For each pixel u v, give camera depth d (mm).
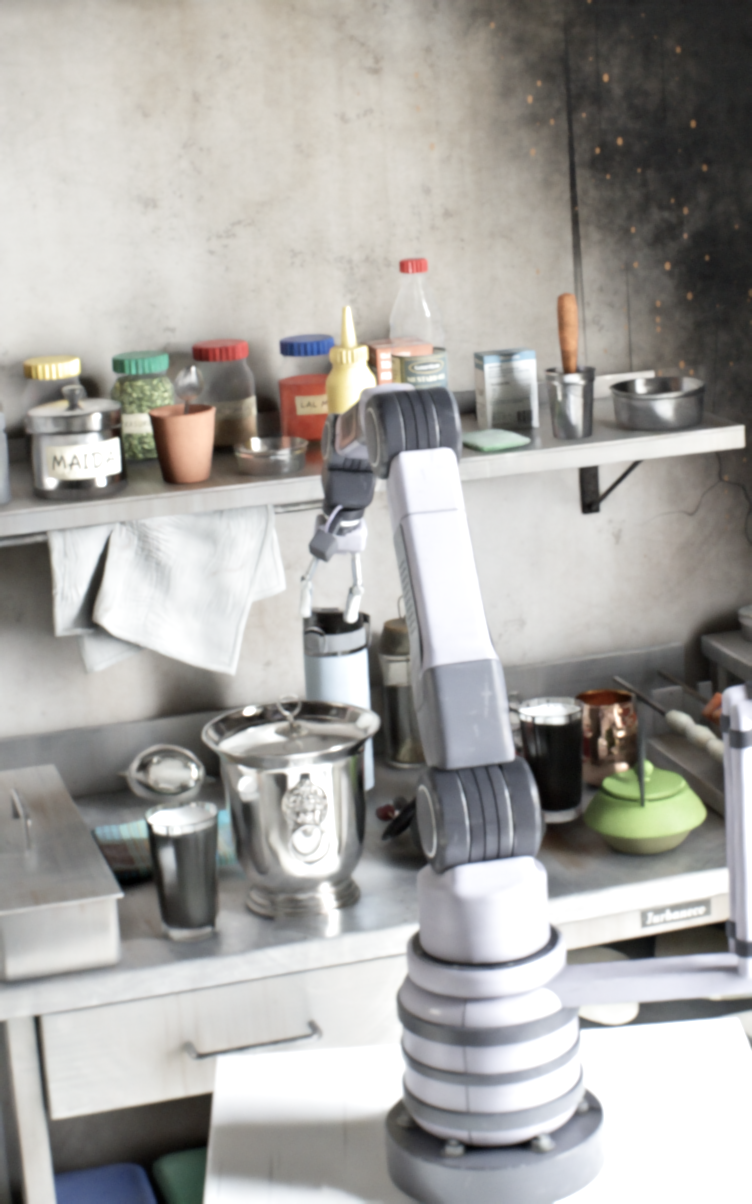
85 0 3026
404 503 2201
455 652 2152
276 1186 2175
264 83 3115
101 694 3162
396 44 3164
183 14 3068
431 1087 2130
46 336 3072
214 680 3209
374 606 3266
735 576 3433
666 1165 2177
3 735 3127
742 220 3358
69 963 2568
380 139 3175
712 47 3306
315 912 2698
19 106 3019
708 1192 2122
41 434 2823
